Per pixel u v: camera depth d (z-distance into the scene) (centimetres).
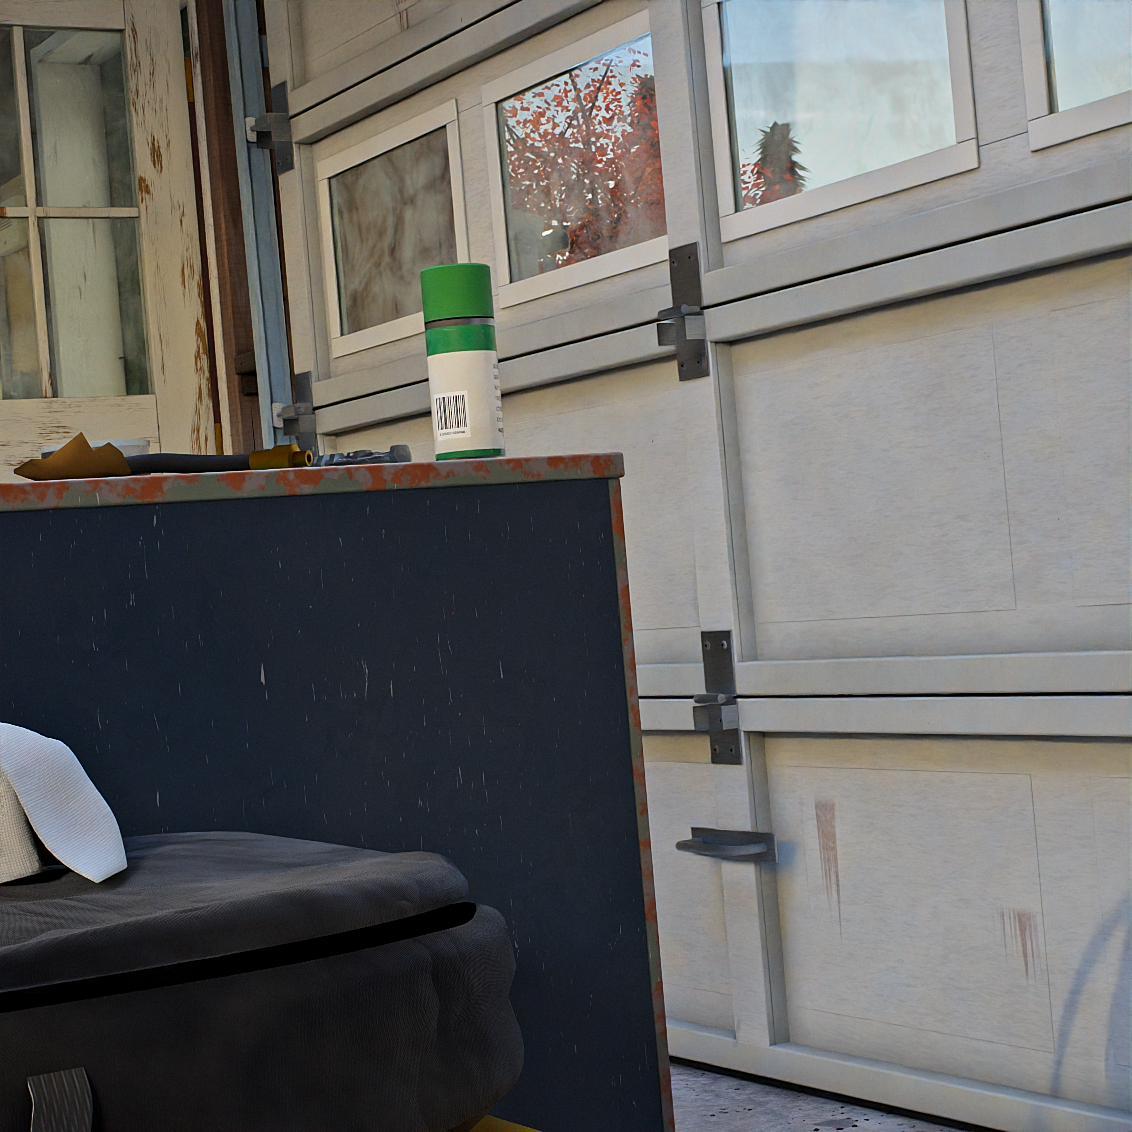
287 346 441.3
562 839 178.9
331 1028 109.2
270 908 109.9
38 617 159.1
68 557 160.4
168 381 480.4
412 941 114.6
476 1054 115.6
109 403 474.2
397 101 405.4
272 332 442.6
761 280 313.0
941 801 293.9
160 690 163.2
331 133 428.1
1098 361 265.6
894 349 296.0
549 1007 177.5
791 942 323.0
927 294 288.9
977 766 287.8
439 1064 113.4
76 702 160.1
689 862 343.3
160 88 482.8
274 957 151.3
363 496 171.9
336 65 424.5
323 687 169.5
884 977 306.0
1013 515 279.4
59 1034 102.6
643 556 348.4
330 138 428.5
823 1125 298.9
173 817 163.2
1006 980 285.7
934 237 282.7
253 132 440.8
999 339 279.4
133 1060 103.7
